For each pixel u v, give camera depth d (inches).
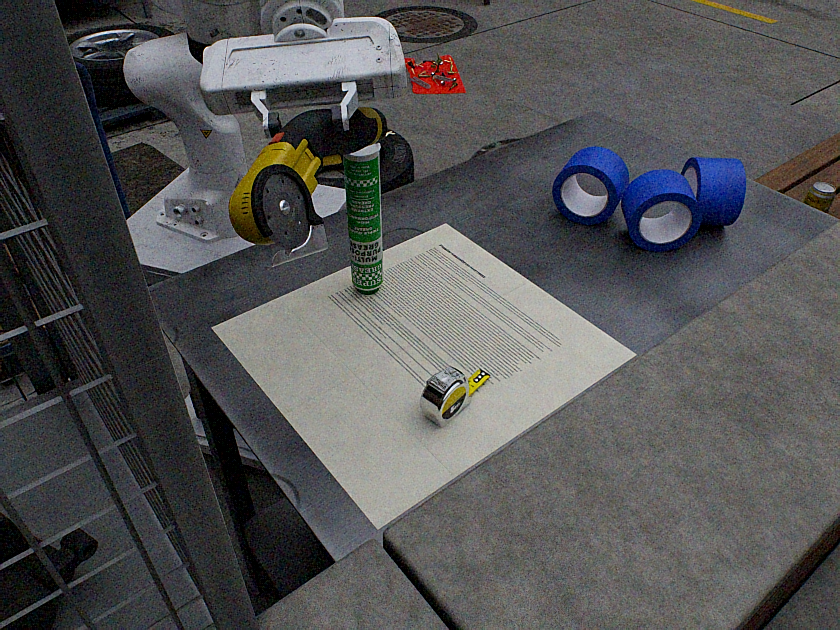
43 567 28.45
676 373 32.53
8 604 25.69
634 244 44.57
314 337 37.73
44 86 10.39
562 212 46.45
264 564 54.55
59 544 31.48
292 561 54.76
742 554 25.49
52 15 9.96
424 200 48.50
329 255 43.50
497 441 32.36
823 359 33.29
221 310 39.42
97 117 69.64
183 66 46.19
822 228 46.07
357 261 38.64
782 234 45.51
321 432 32.72
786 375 32.46
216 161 51.47
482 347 37.19
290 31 26.42
